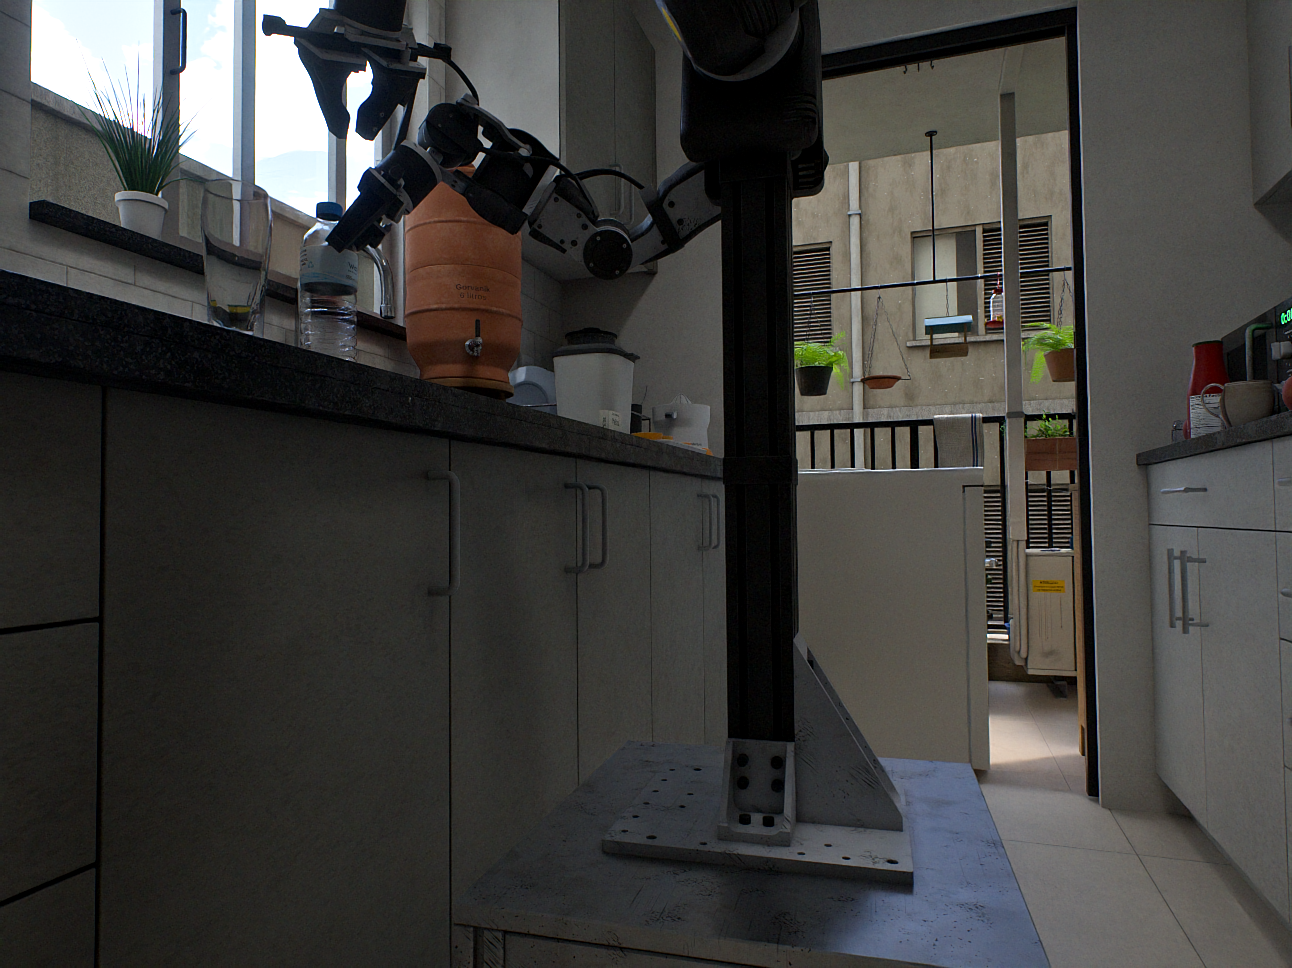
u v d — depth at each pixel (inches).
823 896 23.73
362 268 139.90
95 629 21.19
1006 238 133.06
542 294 97.90
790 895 23.81
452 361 65.29
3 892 18.97
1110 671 81.97
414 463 34.55
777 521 29.30
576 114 76.57
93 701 21.10
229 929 25.01
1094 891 63.85
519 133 36.22
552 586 46.97
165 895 22.96
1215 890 63.82
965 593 92.92
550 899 23.71
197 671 24.11
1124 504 81.99
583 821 29.73
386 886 32.21
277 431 27.28
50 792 20.03
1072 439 139.06
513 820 42.05
